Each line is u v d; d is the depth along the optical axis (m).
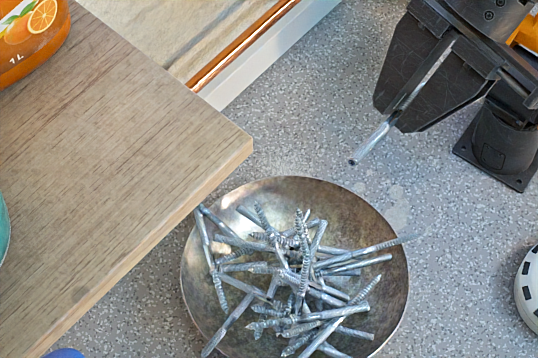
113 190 0.565
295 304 0.914
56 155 0.576
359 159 0.691
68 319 0.533
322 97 1.111
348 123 1.095
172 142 0.581
